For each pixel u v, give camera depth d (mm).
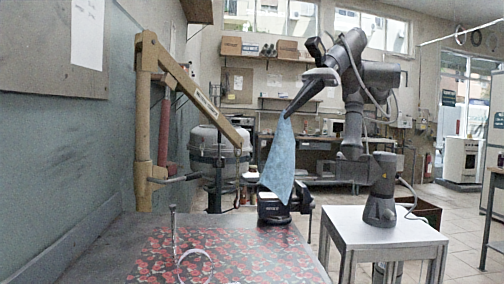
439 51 5601
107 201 838
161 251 719
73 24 609
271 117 5058
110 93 910
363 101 949
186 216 990
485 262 2292
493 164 3568
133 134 1196
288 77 5050
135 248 719
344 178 911
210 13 2550
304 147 4533
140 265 637
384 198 858
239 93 4905
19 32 442
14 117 453
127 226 851
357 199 4567
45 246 542
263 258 730
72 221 656
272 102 5038
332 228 901
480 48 5817
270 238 854
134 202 1216
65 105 619
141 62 973
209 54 4770
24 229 481
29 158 493
